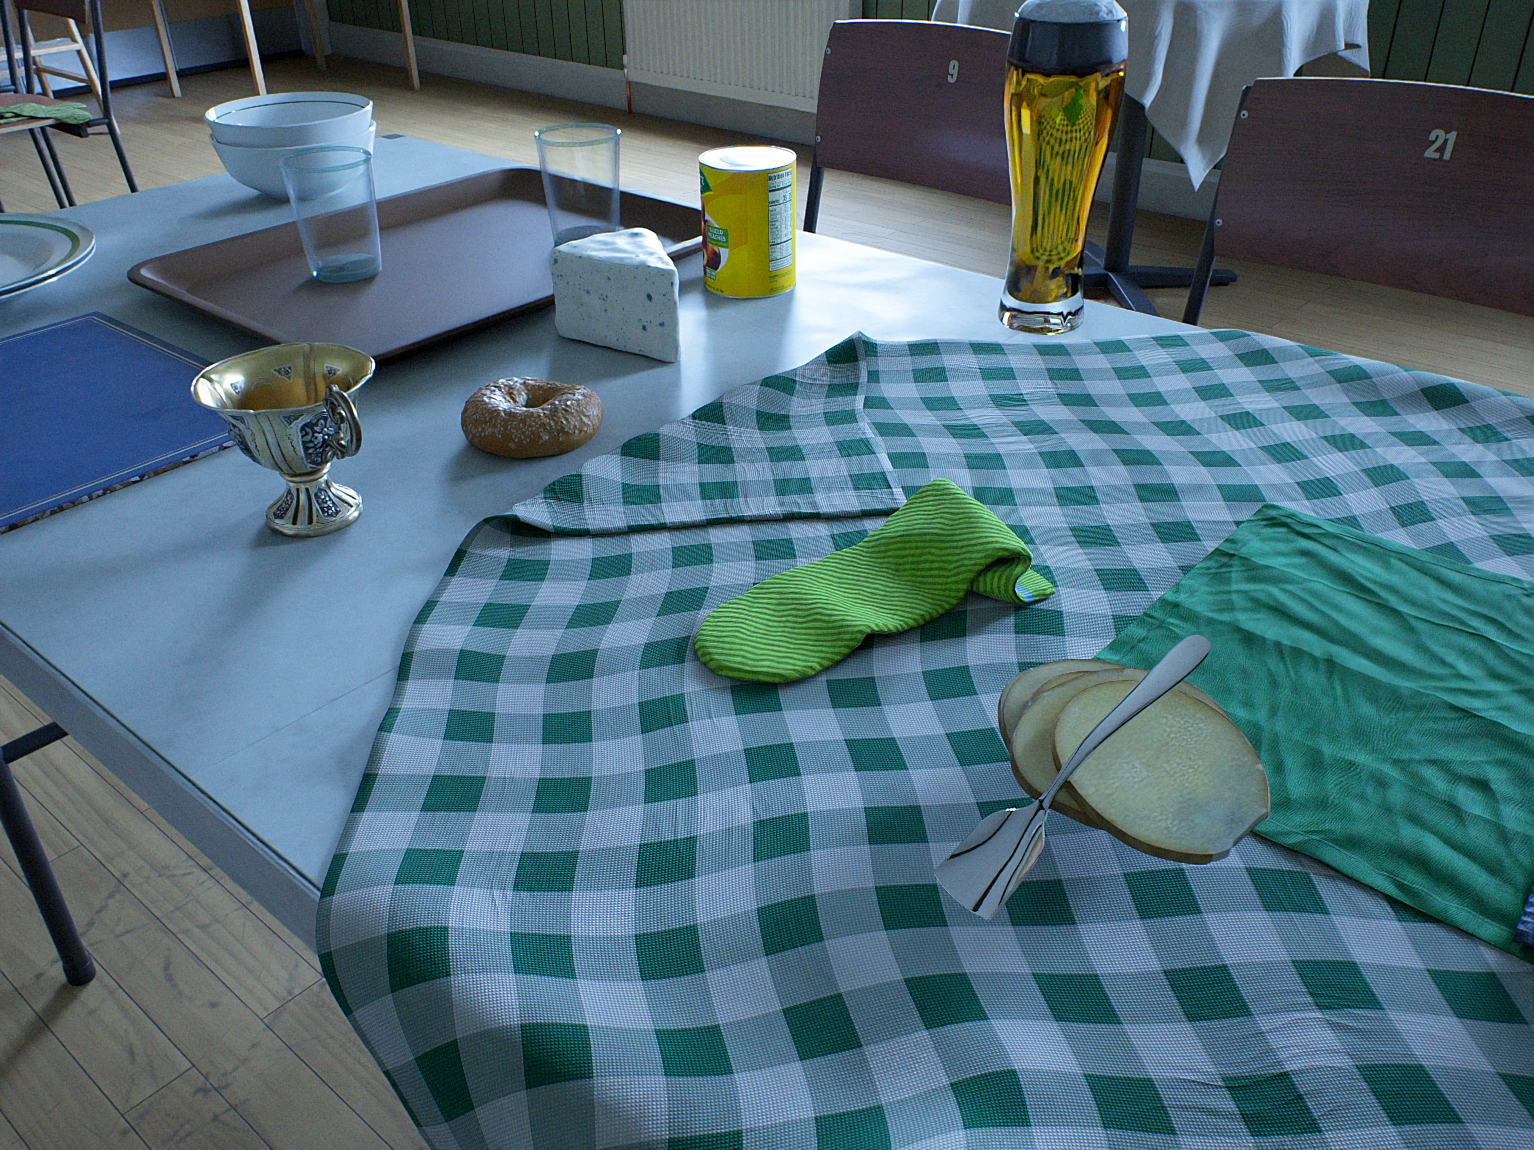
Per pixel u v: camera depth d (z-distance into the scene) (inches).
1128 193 120.60
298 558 27.80
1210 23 98.00
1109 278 124.36
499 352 37.51
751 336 38.25
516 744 22.30
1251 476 30.19
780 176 39.27
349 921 18.78
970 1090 16.16
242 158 49.10
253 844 20.43
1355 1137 15.69
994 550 25.62
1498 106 48.96
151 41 218.01
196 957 56.58
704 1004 17.52
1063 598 25.90
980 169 64.38
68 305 41.48
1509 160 49.22
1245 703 22.88
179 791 21.86
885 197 154.56
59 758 68.26
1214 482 29.97
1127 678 20.27
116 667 24.49
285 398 29.16
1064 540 27.85
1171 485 29.88
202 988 55.12
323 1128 49.32
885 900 19.10
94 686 23.99
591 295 36.78
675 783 21.34
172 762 22.10
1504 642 24.29
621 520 28.72
